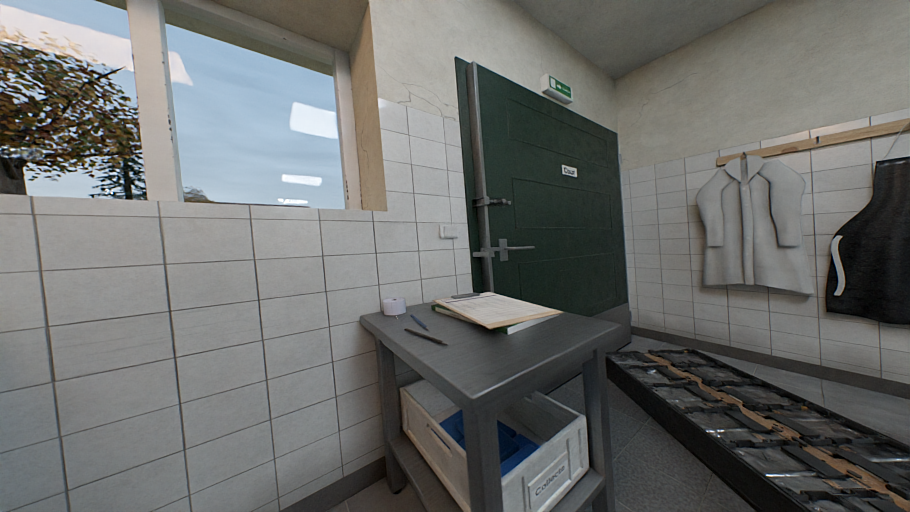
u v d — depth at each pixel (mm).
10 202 437
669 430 932
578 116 1422
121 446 499
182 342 551
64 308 465
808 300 1251
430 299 909
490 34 1122
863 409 1020
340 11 841
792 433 796
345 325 742
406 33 884
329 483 707
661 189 1681
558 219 1281
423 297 893
